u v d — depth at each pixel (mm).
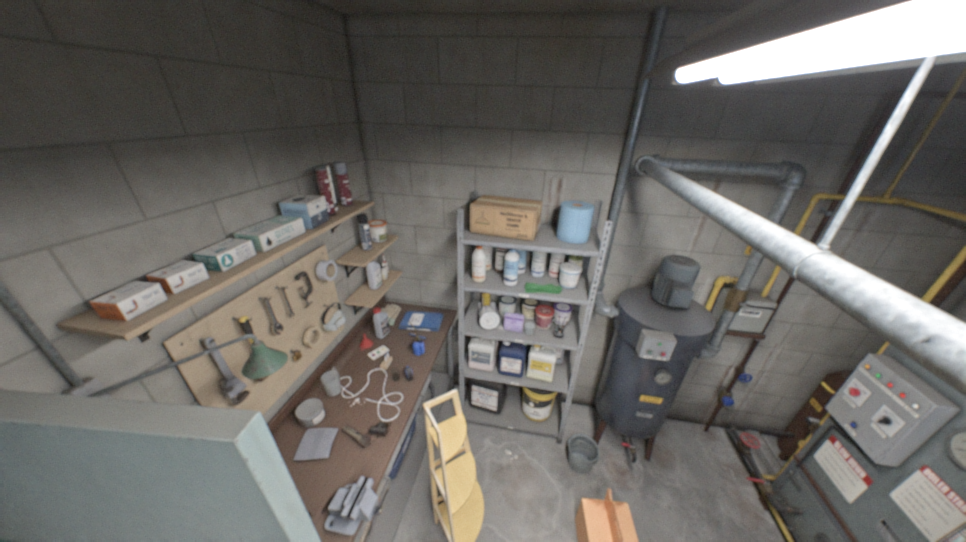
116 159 907
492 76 1801
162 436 379
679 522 2083
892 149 1641
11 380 764
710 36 705
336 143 1851
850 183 1742
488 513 2095
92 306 891
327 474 1417
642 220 2028
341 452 1507
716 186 1863
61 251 821
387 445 1545
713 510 2152
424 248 2405
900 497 1439
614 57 1664
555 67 1730
